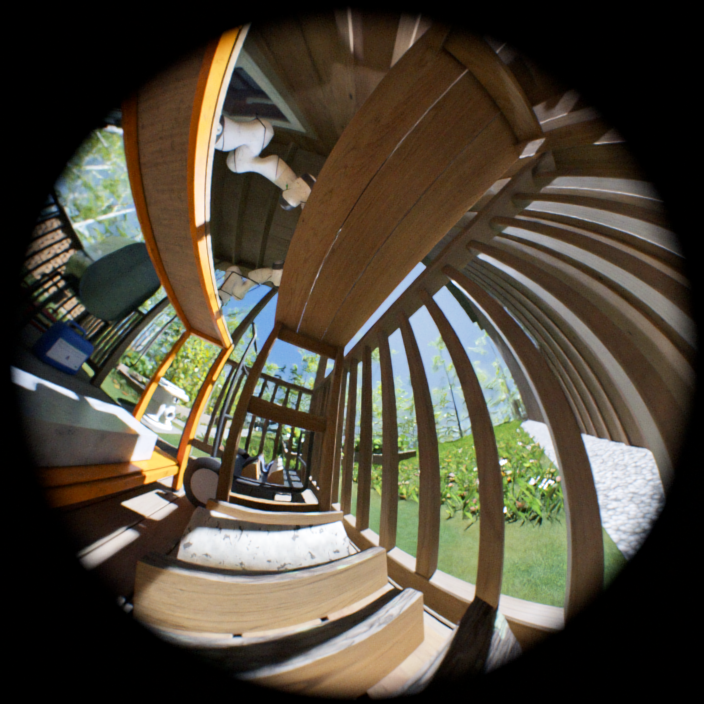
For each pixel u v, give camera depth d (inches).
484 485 3.07
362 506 9.19
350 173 6.18
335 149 3.84
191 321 15.94
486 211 5.16
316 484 20.47
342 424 23.32
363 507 9.13
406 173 5.58
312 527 5.55
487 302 6.75
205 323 16.82
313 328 25.22
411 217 9.69
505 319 5.32
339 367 25.94
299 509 9.62
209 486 6.67
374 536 6.02
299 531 4.73
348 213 10.08
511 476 10.96
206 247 6.93
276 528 4.21
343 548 4.08
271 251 58.10
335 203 9.05
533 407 49.60
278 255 61.01
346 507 11.16
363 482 11.22
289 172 8.96
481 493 2.91
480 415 5.46
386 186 7.17
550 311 11.48
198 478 6.26
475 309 139.14
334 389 22.90
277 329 22.69
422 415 9.55
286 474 21.23
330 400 21.57
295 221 46.02
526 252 9.97
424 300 13.90
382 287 18.01
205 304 13.38
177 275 7.79
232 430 10.99
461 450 69.47
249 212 35.45
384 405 14.29
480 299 7.37
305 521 6.66
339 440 21.23
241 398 13.83
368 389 19.30
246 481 11.63
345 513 10.49
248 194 26.90
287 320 23.61
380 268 15.70
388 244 12.92
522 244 9.37
